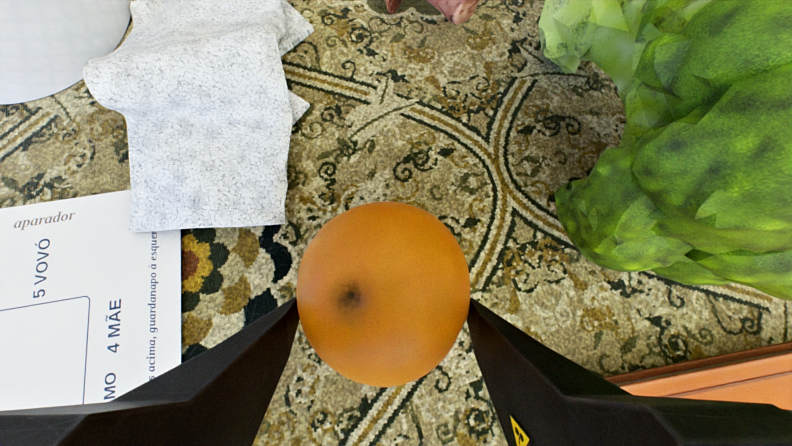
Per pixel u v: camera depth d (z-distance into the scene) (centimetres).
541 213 16.6
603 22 13.9
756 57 6.8
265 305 15.0
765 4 6.7
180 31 15.8
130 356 14.1
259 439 13.6
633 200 9.6
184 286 15.1
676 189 8.1
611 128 18.0
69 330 14.3
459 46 19.0
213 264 15.4
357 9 19.4
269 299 15.1
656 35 12.0
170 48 13.7
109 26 17.3
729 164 7.1
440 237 10.5
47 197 15.8
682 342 15.3
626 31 13.0
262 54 14.5
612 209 10.2
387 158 17.1
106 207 15.7
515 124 17.9
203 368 7.3
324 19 19.1
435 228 10.7
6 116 16.8
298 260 15.6
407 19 19.3
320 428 13.8
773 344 15.4
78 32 16.1
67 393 13.7
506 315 15.3
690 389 13.5
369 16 19.3
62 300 14.6
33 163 16.2
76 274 14.9
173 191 14.7
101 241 15.3
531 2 20.0
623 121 18.2
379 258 9.2
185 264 15.3
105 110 17.1
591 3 14.1
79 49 16.4
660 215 9.2
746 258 8.8
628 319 15.5
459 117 17.8
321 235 10.5
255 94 15.3
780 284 9.4
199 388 6.6
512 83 18.5
